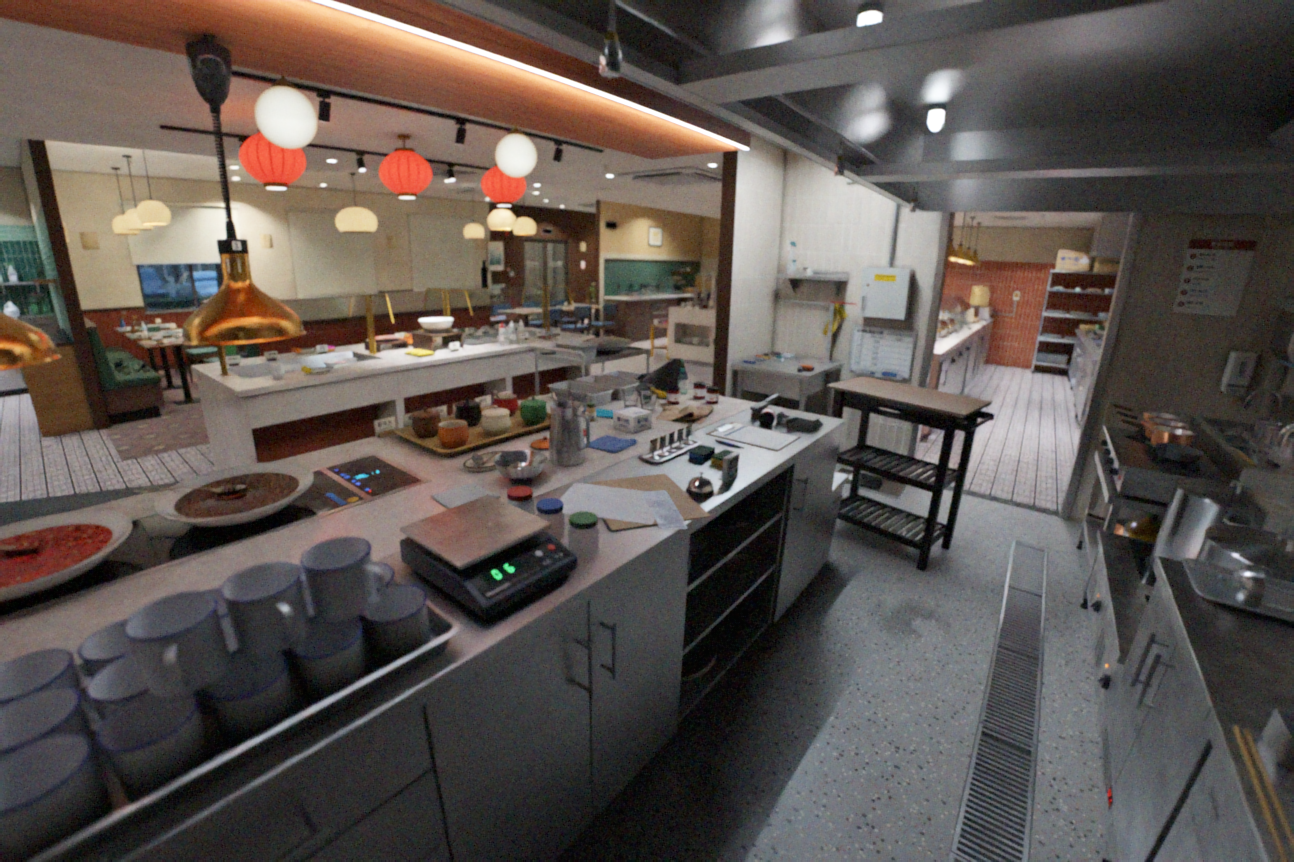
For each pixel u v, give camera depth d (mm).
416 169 3796
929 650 2242
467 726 972
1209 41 1723
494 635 990
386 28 1166
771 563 2204
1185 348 2890
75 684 716
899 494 3827
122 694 731
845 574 2847
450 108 1834
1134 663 1442
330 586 825
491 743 1033
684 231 12499
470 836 1033
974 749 1737
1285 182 2360
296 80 2565
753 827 1496
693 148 2492
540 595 1121
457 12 1239
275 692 717
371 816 833
